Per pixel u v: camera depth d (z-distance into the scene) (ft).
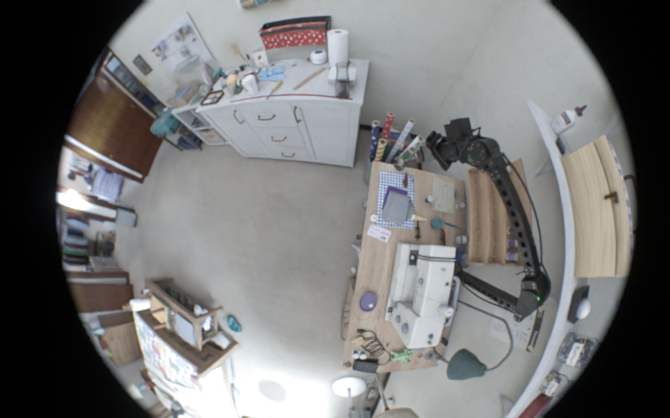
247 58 2.577
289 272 4.601
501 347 0.984
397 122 5.139
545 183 1.015
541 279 0.584
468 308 1.953
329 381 3.610
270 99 2.565
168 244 4.540
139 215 4.738
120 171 3.342
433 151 1.472
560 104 0.576
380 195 2.644
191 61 2.104
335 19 1.980
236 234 4.815
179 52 1.765
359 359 1.936
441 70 2.755
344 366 1.924
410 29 1.960
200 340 2.589
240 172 5.349
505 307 0.922
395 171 2.762
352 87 2.645
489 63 1.593
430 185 2.719
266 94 2.608
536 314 0.754
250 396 3.044
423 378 2.081
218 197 5.106
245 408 2.703
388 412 1.228
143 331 1.755
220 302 4.190
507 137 1.631
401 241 2.483
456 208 2.629
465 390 1.016
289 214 5.025
